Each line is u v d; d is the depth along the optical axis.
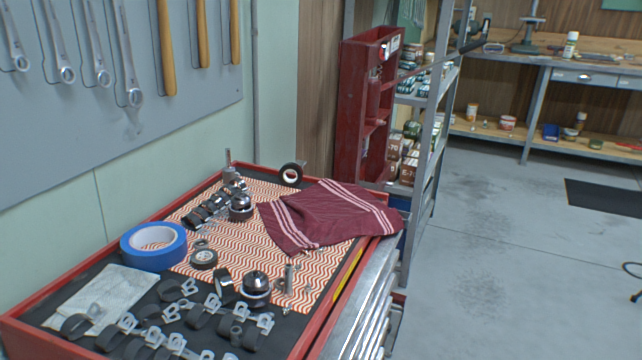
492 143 4.283
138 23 0.860
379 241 1.025
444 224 2.921
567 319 2.183
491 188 3.422
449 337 2.043
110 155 0.863
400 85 1.992
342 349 0.738
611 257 2.671
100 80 0.805
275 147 1.565
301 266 0.856
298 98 1.661
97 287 0.771
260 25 1.302
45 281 0.801
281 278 0.810
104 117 0.831
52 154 0.747
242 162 1.244
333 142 2.148
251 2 1.206
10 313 0.703
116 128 0.863
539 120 4.228
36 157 0.722
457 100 4.436
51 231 0.791
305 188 1.148
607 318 2.203
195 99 1.071
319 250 0.888
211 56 1.094
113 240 0.888
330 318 0.798
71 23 0.730
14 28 0.626
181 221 0.952
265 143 1.488
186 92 1.035
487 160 3.907
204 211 0.971
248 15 1.233
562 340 2.059
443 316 2.162
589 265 2.589
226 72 1.168
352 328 0.780
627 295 2.366
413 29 3.284
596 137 3.958
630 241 2.839
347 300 0.845
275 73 1.450
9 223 0.716
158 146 1.004
